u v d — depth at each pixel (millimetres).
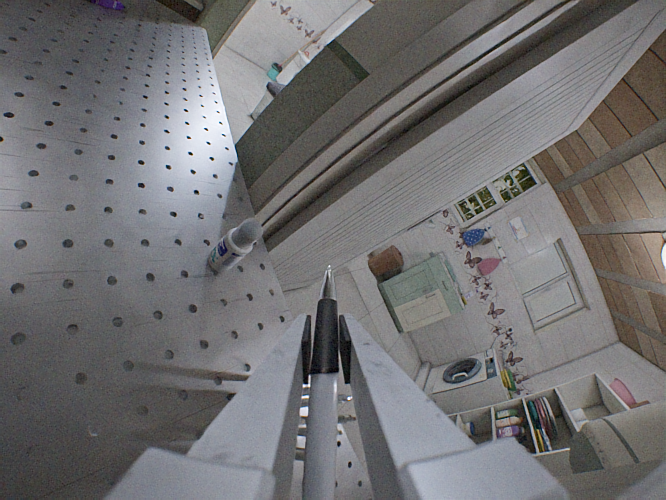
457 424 1591
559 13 210
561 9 203
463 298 2142
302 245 800
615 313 1368
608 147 826
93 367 151
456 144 523
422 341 2680
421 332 2688
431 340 2615
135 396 169
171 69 441
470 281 2357
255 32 2855
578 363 1559
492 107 396
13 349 102
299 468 252
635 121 579
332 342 90
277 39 3136
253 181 557
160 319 233
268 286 400
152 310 230
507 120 482
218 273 333
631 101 548
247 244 302
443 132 440
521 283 2148
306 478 54
